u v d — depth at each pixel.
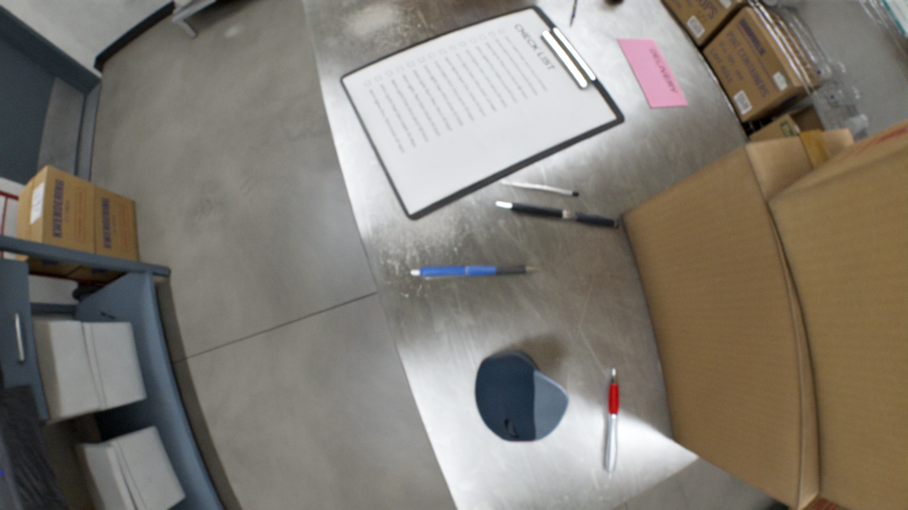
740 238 0.197
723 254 0.219
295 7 1.466
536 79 0.385
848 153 0.133
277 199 1.316
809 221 0.132
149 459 0.907
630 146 0.379
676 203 0.263
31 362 0.475
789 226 0.148
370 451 1.186
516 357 0.321
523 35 0.395
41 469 0.380
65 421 0.852
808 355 0.150
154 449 0.958
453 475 0.329
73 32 1.099
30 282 0.860
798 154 0.169
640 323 0.350
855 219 0.099
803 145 0.171
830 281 0.125
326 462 1.177
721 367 0.239
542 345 0.348
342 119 0.382
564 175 0.373
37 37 0.836
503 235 0.363
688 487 1.145
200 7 1.285
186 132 1.369
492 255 0.360
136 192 1.330
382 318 1.255
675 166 0.376
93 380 0.794
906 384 0.073
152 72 1.435
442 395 0.341
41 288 0.922
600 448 0.332
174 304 1.256
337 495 1.158
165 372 1.062
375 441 1.192
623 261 0.360
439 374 0.344
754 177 0.170
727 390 0.232
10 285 0.457
